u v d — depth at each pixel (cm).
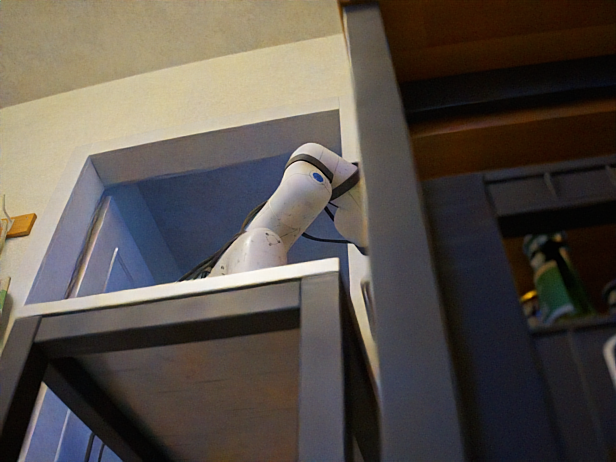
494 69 52.0
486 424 24.9
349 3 48.3
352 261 133.4
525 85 49.3
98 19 212.3
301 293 47.8
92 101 221.7
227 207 276.3
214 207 276.4
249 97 196.5
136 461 67.4
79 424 162.4
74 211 178.4
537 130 48.8
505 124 48.5
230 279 50.7
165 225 284.6
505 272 30.6
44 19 211.6
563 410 24.7
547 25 48.9
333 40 214.4
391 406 22.0
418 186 30.4
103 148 192.2
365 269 130.9
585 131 48.6
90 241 188.7
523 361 26.7
